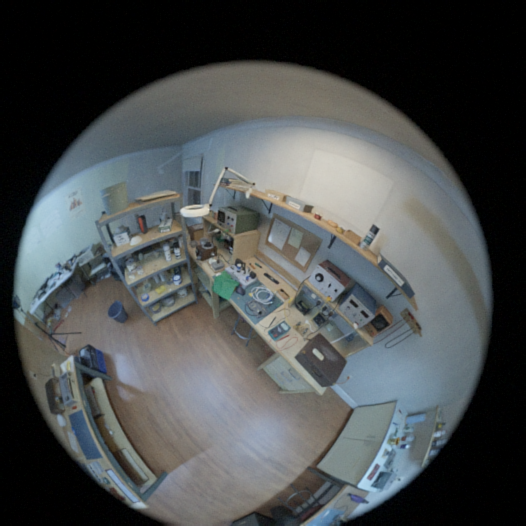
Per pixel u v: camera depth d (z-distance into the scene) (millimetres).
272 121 494
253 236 1314
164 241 1715
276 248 1323
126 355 1291
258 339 1904
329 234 871
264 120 505
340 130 299
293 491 508
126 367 1197
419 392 480
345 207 671
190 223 2677
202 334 1785
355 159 404
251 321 1036
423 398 416
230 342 1799
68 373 325
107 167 699
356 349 822
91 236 1344
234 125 661
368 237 551
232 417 1201
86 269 1591
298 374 859
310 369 803
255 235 1323
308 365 803
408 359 622
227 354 1686
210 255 1382
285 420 1247
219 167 1243
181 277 1699
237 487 561
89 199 836
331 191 675
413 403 523
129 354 1316
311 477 656
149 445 684
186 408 1151
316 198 786
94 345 1142
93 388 691
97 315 1430
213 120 525
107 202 465
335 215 758
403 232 441
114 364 1144
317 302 880
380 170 334
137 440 659
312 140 487
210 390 1357
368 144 259
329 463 668
